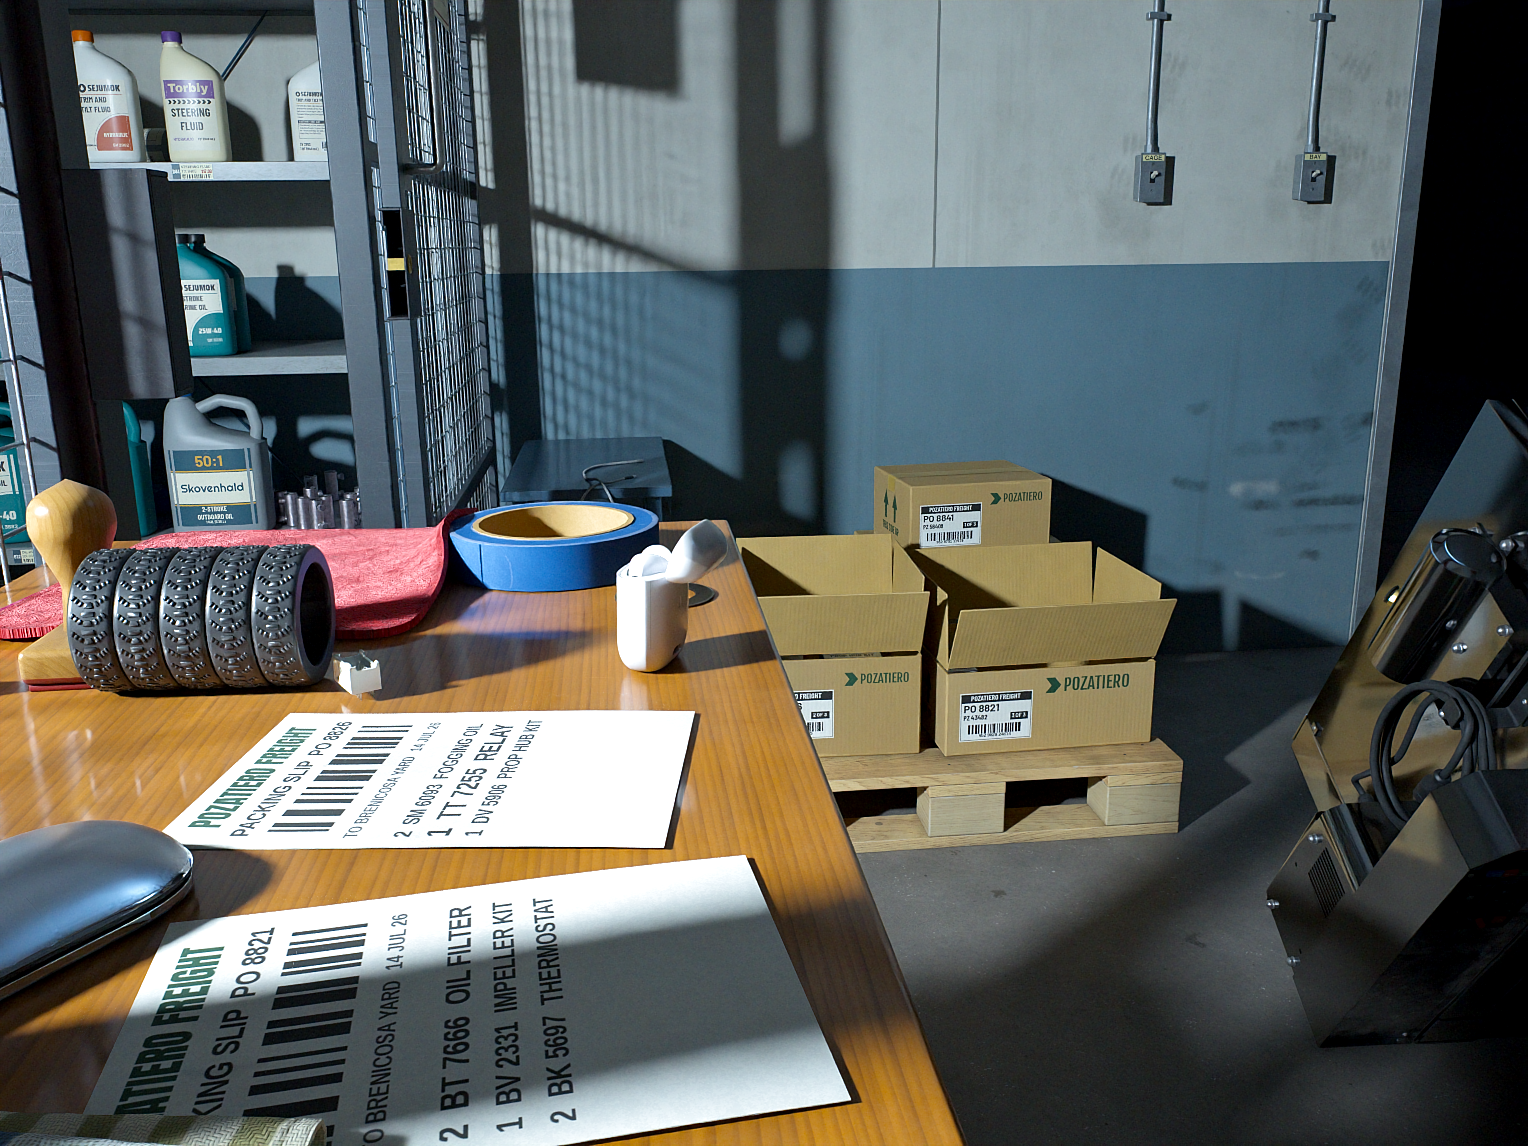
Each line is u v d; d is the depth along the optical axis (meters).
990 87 2.911
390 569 0.633
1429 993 1.606
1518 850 1.323
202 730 0.445
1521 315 9.809
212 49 2.711
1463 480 1.554
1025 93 2.923
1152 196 2.970
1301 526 3.264
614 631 0.553
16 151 0.754
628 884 0.332
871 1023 0.274
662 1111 0.245
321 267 2.844
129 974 0.296
